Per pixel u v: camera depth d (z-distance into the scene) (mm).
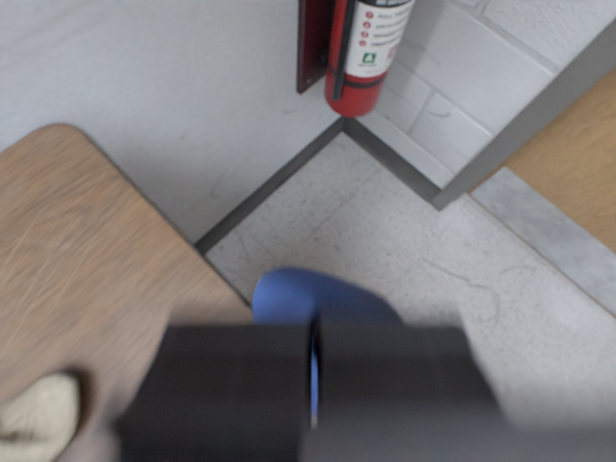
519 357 1016
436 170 1024
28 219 315
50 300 294
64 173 332
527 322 1052
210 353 54
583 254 979
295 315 60
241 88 631
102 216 321
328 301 146
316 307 142
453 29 679
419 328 57
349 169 1186
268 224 1104
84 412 268
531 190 956
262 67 634
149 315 295
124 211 323
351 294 168
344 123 1199
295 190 1148
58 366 278
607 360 1028
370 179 1178
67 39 350
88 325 289
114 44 392
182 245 316
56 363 278
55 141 343
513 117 719
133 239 315
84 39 363
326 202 1141
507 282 1089
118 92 441
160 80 478
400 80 876
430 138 946
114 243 313
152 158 581
